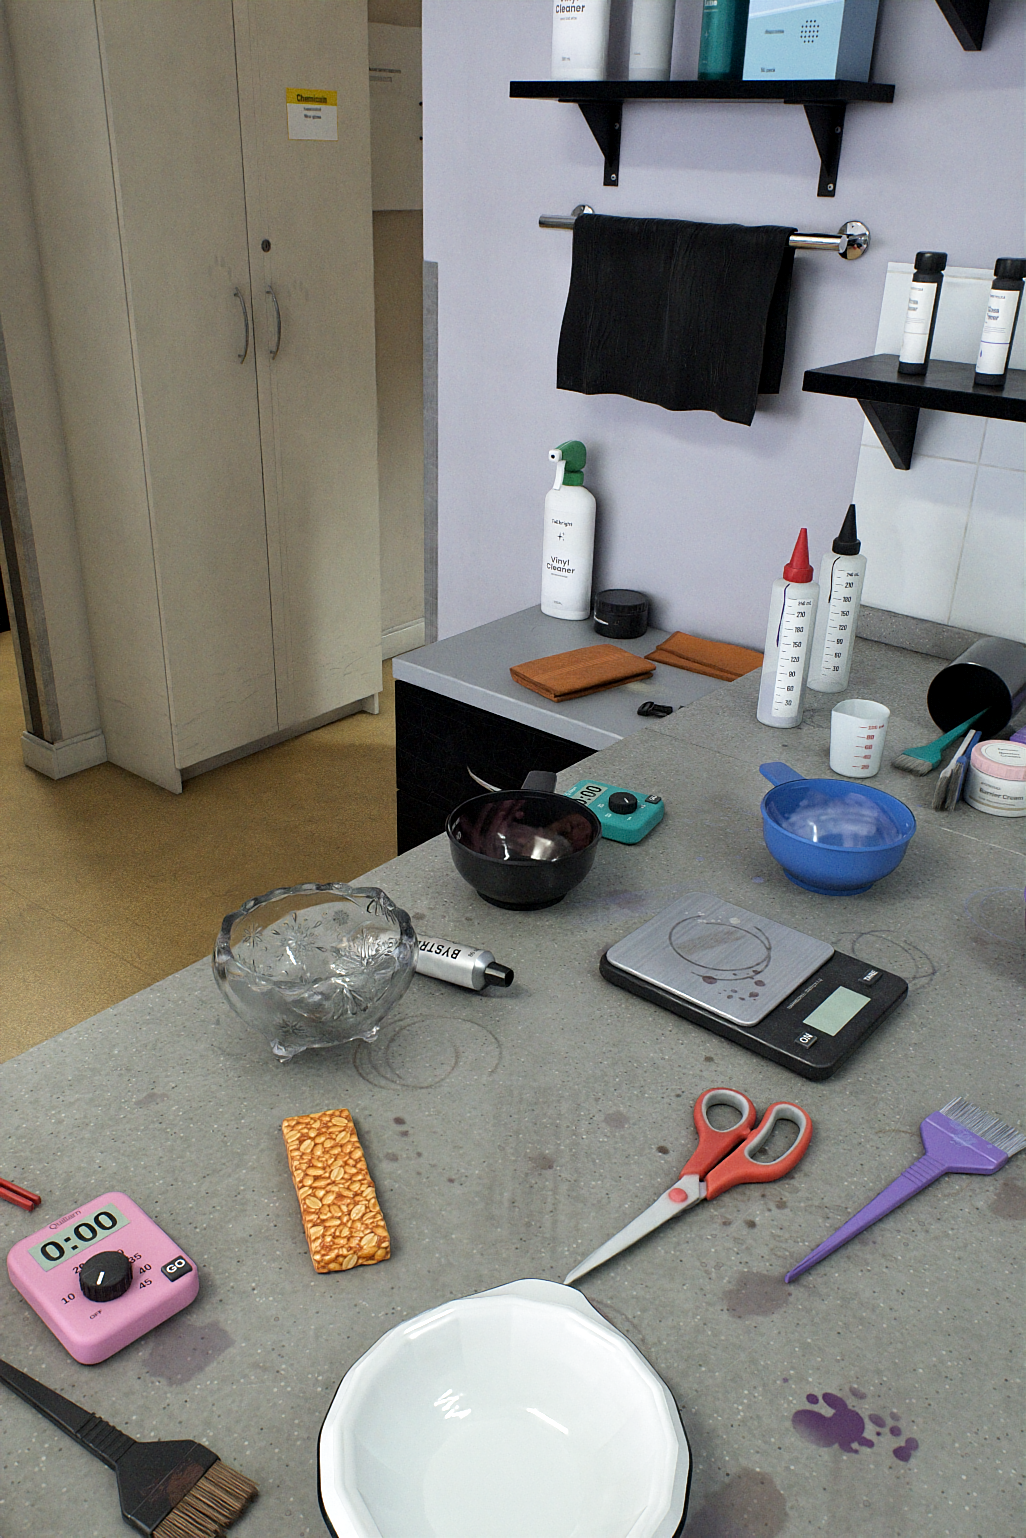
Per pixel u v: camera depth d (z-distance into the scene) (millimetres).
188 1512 587
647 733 1391
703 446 1758
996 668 1358
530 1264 729
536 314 1863
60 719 3215
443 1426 626
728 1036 908
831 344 1597
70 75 2555
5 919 2667
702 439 1756
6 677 3834
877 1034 927
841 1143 825
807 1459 627
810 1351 682
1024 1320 705
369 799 3193
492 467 2010
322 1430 591
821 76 1393
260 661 3239
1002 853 1173
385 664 4016
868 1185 792
